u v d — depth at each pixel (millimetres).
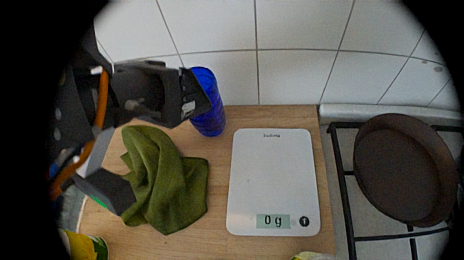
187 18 273
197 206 353
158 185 350
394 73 351
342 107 431
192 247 326
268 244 324
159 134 416
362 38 292
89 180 167
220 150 410
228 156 403
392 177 359
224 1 251
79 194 375
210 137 426
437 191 339
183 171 370
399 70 343
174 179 355
